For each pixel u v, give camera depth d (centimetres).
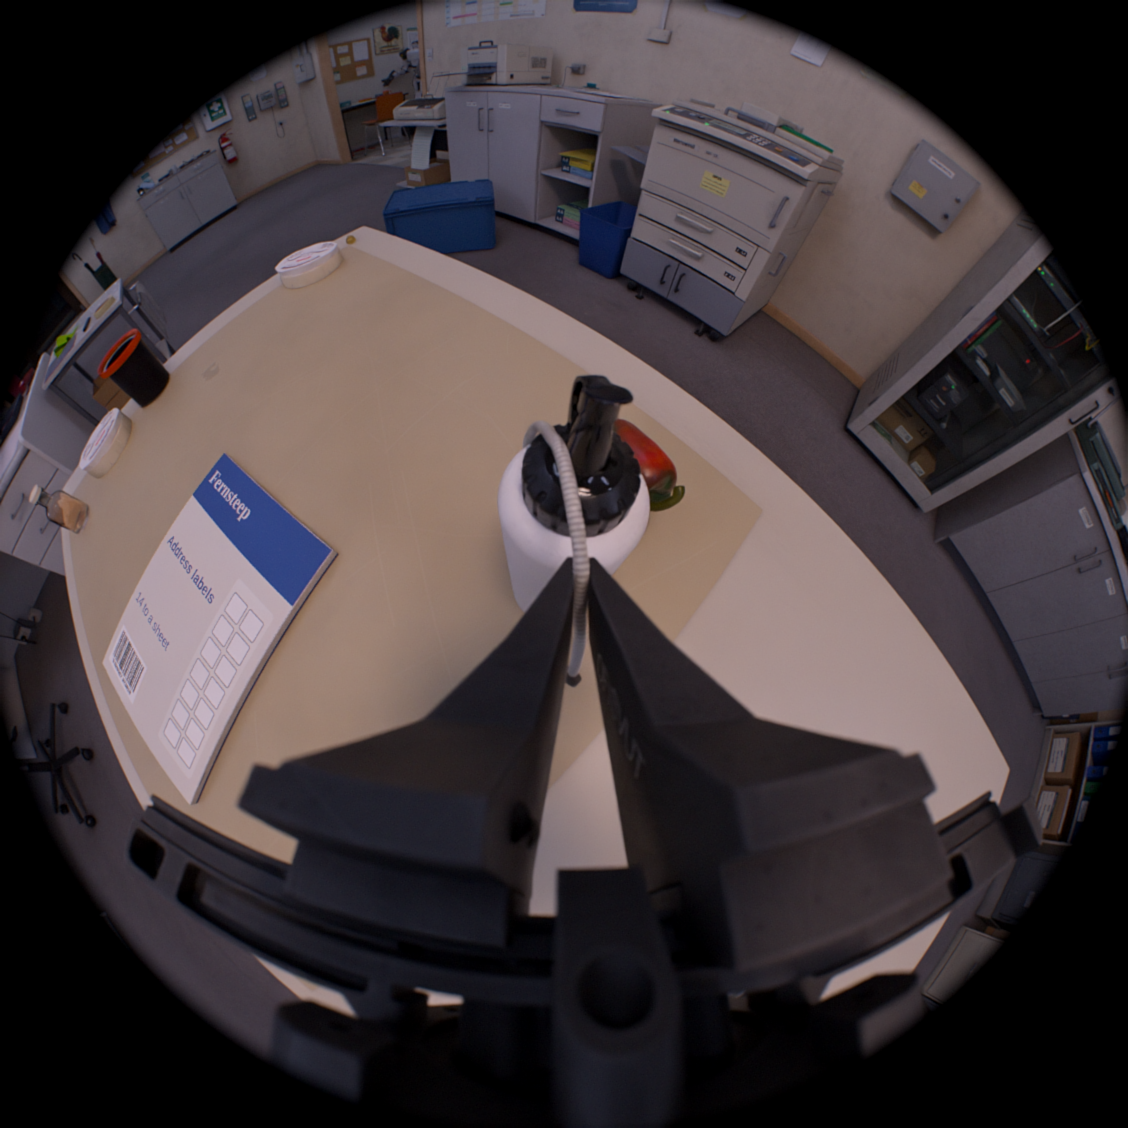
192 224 171.1
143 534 26.8
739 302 119.5
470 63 78.8
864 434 131.0
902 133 41.6
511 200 154.1
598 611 8.0
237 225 183.7
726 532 33.1
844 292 123.7
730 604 31.3
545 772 6.6
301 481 30.7
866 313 123.0
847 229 97.3
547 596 7.9
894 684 30.3
